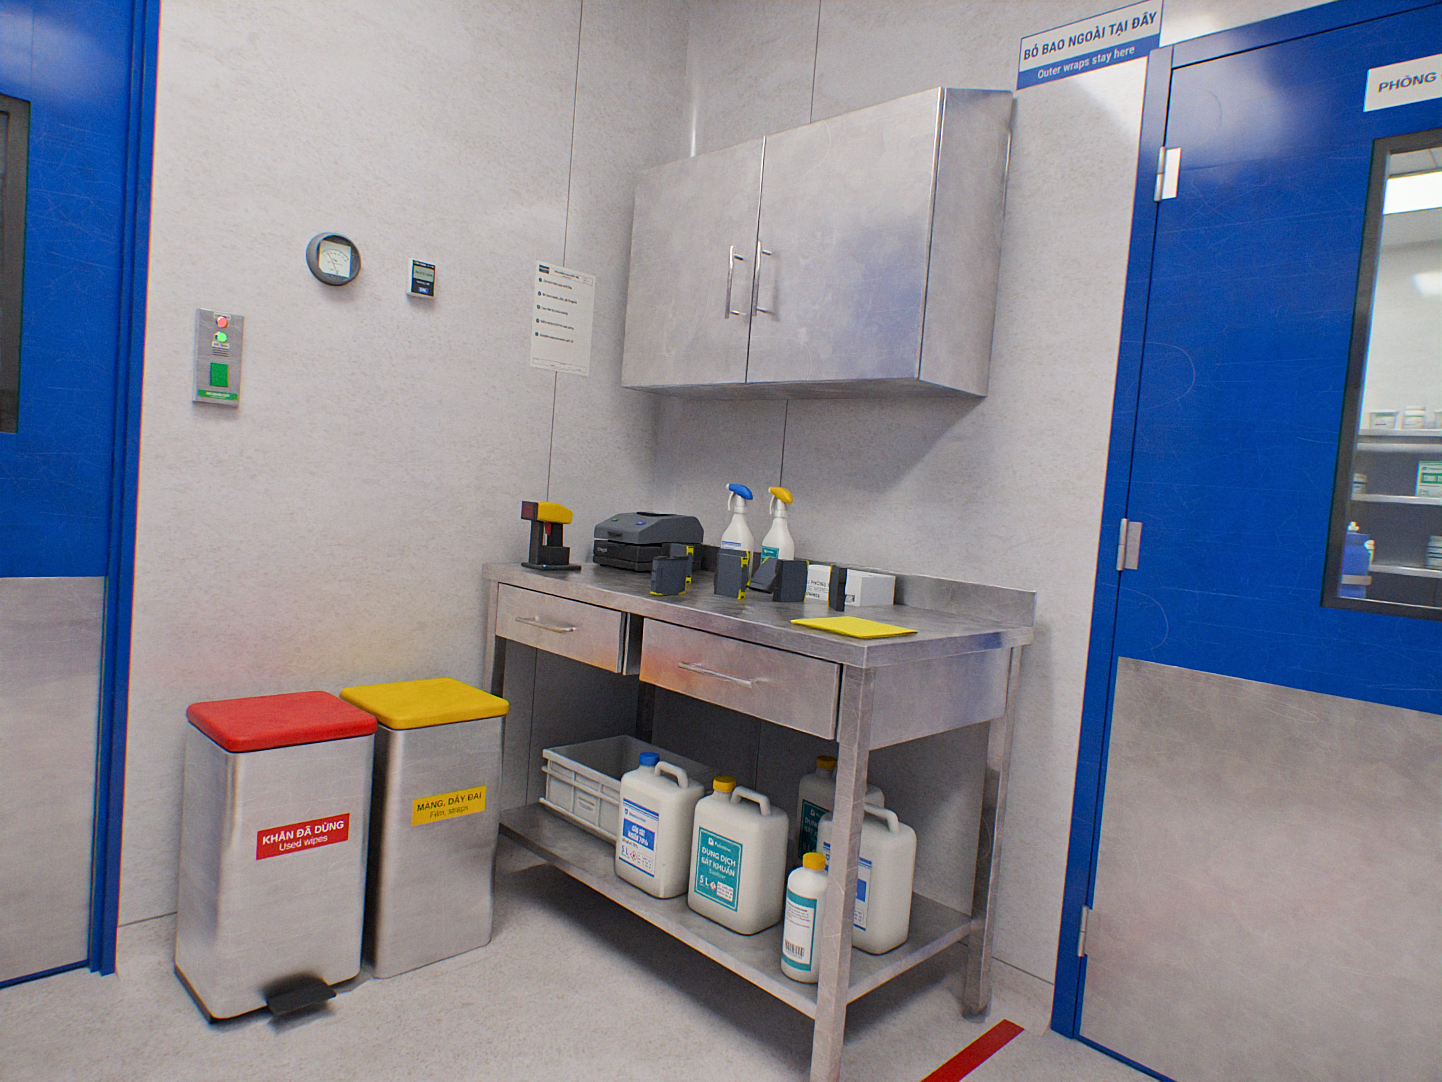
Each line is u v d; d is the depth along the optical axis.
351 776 1.945
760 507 2.707
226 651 2.094
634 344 2.634
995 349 2.188
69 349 1.879
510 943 2.248
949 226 2.014
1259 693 1.781
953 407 2.264
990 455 2.192
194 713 1.926
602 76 2.676
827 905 1.662
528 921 2.365
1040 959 2.081
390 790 2.023
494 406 2.525
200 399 1.989
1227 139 1.841
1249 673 1.796
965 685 1.888
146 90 1.882
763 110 2.729
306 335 2.154
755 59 2.755
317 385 2.183
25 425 1.839
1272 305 1.780
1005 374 2.168
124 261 1.907
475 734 2.151
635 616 2.094
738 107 2.801
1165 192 1.921
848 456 2.485
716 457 2.839
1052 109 2.100
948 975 2.227
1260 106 1.801
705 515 2.868
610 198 2.737
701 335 2.440
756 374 2.299
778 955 1.856
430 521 2.421
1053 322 2.088
